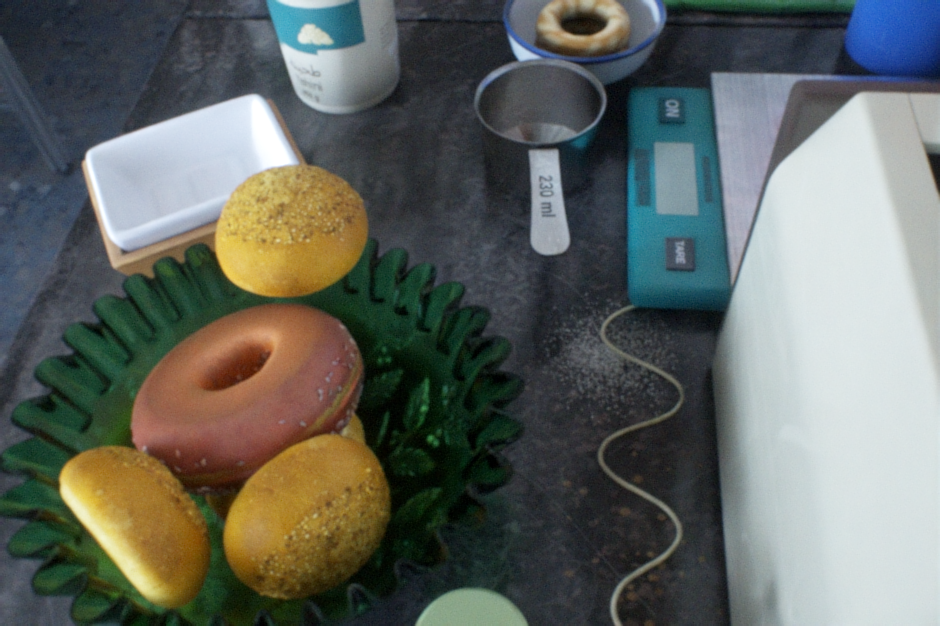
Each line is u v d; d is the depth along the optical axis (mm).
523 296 502
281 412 353
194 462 352
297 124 605
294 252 388
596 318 490
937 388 235
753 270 367
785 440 302
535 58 569
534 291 504
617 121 589
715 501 419
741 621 353
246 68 647
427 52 647
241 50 661
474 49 647
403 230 539
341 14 541
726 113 548
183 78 644
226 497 381
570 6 601
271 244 388
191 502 340
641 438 442
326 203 399
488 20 672
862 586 234
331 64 571
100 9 2309
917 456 232
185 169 547
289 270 389
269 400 354
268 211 393
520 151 515
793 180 328
